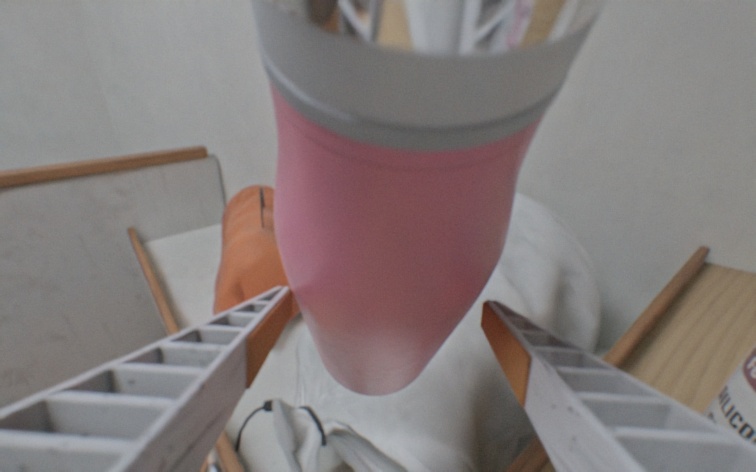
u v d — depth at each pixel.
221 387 0.071
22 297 0.739
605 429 0.057
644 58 0.452
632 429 0.058
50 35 0.877
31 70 0.880
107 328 0.871
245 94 0.765
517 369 0.088
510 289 0.366
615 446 0.053
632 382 0.073
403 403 0.340
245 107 0.779
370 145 0.052
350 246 0.074
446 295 0.087
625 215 0.535
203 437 0.064
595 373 0.075
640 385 0.071
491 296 0.359
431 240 0.071
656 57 0.447
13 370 0.781
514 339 0.091
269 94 0.736
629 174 0.511
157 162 0.791
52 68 0.901
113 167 0.744
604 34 0.460
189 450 0.060
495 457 0.372
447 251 0.074
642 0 0.432
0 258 0.692
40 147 0.946
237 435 0.460
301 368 0.455
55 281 0.764
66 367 0.847
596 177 0.531
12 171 0.658
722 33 0.413
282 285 0.606
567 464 0.065
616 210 0.537
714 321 0.397
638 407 0.066
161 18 0.783
